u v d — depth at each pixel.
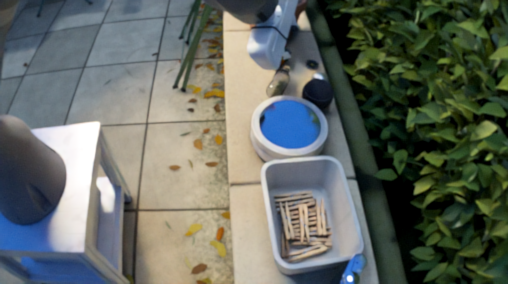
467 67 0.643
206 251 1.164
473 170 0.609
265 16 0.647
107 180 1.124
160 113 1.503
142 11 1.976
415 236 1.046
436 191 0.779
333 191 0.651
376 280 0.589
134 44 1.779
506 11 0.460
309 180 0.679
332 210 0.655
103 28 1.869
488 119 0.685
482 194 0.625
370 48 1.083
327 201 0.674
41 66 1.670
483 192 0.625
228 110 0.801
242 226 0.642
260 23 0.721
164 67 1.675
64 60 1.699
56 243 0.708
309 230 0.617
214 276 1.114
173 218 1.226
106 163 1.028
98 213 1.039
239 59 0.906
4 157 0.585
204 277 1.109
